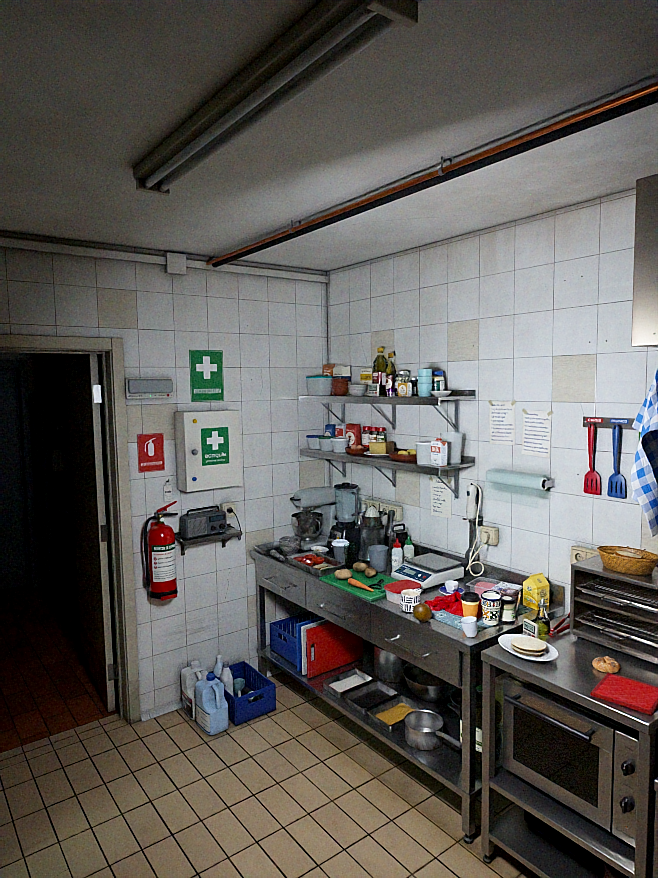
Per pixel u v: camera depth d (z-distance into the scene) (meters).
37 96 1.500
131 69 1.380
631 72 1.430
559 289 2.578
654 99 1.446
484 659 2.213
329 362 3.938
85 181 2.123
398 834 2.446
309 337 3.848
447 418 3.144
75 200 2.336
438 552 3.242
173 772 2.863
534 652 2.154
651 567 2.135
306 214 2.580
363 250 3.296
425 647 2.479
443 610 2.619
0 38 1.250
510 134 1.778
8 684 3.741
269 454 3.721
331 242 3.098
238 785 2.762
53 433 5.077
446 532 3.203
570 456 2.590
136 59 1.338
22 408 5.327
